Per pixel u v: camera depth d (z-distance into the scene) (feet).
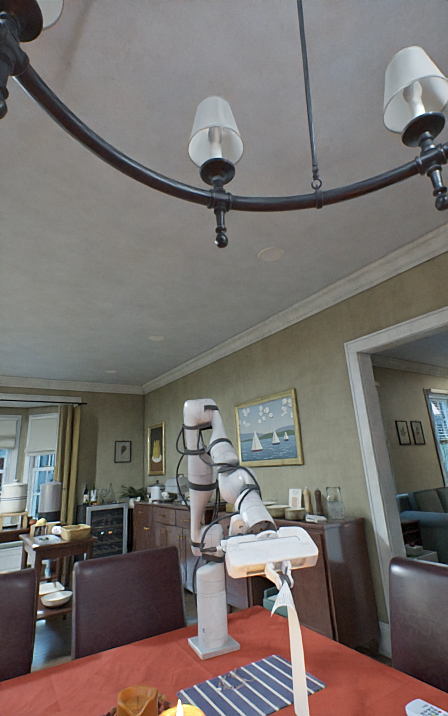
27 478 18.931
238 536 2.670
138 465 20.651
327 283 10.467
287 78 4.813
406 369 19.827
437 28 4.347
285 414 11.926
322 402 10.749
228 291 10.599
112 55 4.429
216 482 4.042
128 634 4.241
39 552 9.513
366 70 4.771
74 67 4.536
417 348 17.393
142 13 4.040
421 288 8.701
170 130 5.455
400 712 2.634
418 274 8.803
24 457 19.357
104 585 4.373
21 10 1.667
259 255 8.815
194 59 4.525
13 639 3.816
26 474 19.002
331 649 3.562
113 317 11.915
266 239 8.245
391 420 17.839
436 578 3.391
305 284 10.450
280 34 4.314
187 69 4.634
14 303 10.565
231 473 3.474
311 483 10.723
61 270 9.008
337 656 3.431
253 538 2.661
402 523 13.512
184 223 7.544
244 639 3.873
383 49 4.537
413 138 2.461
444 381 21.919
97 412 20.211
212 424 3.981
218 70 4.667
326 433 10.493
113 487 19.590
